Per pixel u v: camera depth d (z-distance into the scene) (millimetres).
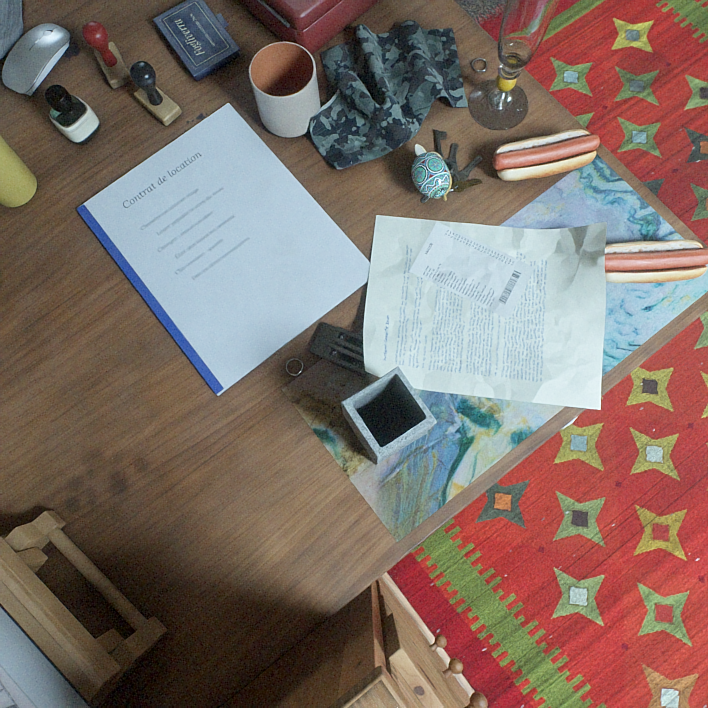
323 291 675
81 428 652
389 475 624
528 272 671
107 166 731
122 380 663
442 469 623
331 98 737
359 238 692
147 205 711
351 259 683
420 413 543
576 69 1584
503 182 701
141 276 689
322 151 719
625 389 1371
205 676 585
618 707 1214
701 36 1591
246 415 647
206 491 629
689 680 1219
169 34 757
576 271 654
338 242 688
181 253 694
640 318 653
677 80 1562
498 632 1258
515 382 641
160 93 734
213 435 643
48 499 635
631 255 633
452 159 709
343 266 681
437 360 651
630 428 1349
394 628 613
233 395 653
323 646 698
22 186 697
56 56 758
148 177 721
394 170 712
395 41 748
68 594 610
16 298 693
